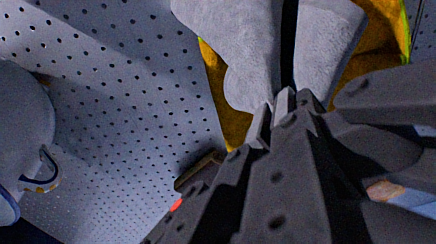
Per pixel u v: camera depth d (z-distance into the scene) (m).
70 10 0.252
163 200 0.564
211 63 0.229
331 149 0.053
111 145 0.419
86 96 0.339
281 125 0.061
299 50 0.110
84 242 0.756
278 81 0.105
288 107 0.078
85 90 0.331
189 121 0.393
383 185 0.511
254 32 0.110
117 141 0.410
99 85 0.327
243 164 0.062
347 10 0.092
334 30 0.095
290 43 0.155
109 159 0.444
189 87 0.339
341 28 0.094
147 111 0.366
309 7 0.108
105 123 0.378
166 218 0.068
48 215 0.608
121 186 0.512
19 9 0.243
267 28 0.112
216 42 0.125
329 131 0.054
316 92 0.101
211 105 0.365
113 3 0.252
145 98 0.348
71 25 0.265
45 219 0.626
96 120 0.373
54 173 0.257
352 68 0.300
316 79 0.100
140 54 0.299
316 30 0.101
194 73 0.323
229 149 0.334
